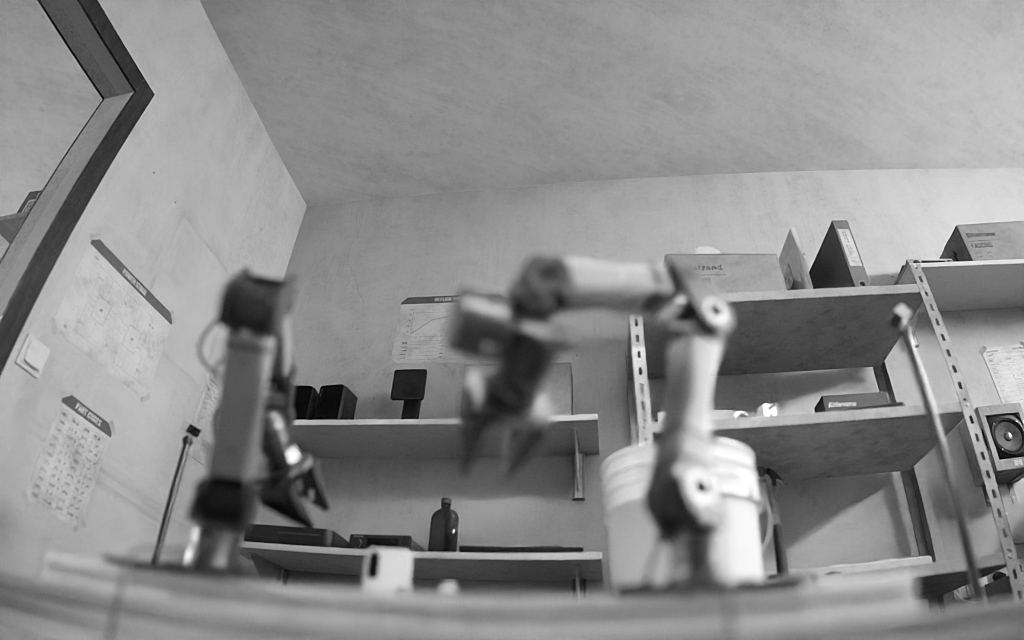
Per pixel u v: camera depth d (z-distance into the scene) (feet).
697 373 2.512
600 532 6.011
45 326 4.358
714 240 7.895
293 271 8.610
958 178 7.960
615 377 6.979
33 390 4.191
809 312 5.626
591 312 7.522
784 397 6.533
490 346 2.215
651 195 8.489
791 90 7.293
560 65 7.229
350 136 8.219
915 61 6.724
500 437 6.175
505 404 2.360
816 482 5.945
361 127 8.089
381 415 7.106
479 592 5.826
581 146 8.271
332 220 9.089
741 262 6.049
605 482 3.769
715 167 8.453
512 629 1.867
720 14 6.525
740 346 6.159
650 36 6.833
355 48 7.075
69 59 6.988
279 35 6.899
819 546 5.579
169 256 6.044
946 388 6.257
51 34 6.646
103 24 4.893
